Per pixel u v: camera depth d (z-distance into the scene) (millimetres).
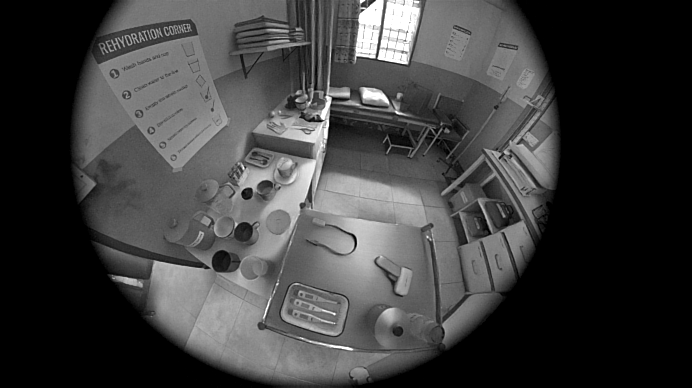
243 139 810
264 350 409
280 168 654
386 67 1643
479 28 871
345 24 1342
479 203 778
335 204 1342
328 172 1656
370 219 1204
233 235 450
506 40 676
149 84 263
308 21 978
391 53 1594
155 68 267
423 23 1135
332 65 1831
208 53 443
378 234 409
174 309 462
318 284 302
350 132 2275
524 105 606
